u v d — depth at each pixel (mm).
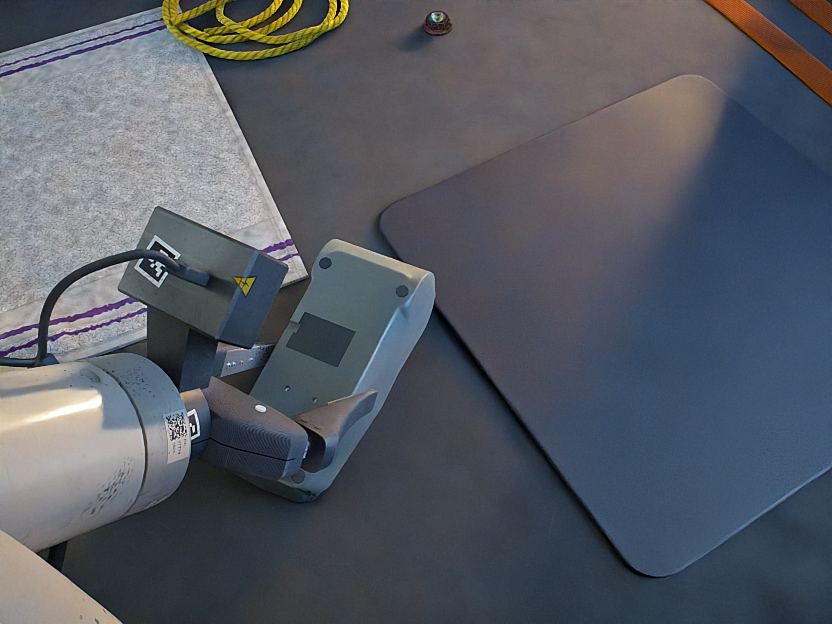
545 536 484
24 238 637
